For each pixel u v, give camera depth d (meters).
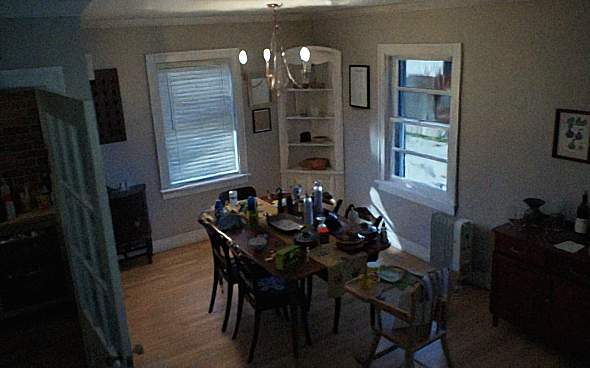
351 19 5.297
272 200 4.612
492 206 4.187
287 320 4.042
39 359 3.713
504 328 3.814
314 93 6.084
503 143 3.985
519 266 3.501
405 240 5.181
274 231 3.881
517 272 3.527
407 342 2.756
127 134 5.070
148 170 5.262
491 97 4.002
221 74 5.465
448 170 4.504
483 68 4.016
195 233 5.686
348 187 5.899
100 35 4.745
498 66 3.897
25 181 4.504
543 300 3.388
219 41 5.378
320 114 6.016
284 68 5.846
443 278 2.673
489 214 4.228
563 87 3.491
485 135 4.117
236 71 5.535
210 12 4.494
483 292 4.337
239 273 3.657
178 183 5.473
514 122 3.867
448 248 4.402
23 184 4.504
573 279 3.197
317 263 3.313
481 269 4.411
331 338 3.794
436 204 4.706
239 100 5.627
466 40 4.106
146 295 4.568
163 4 3.166
